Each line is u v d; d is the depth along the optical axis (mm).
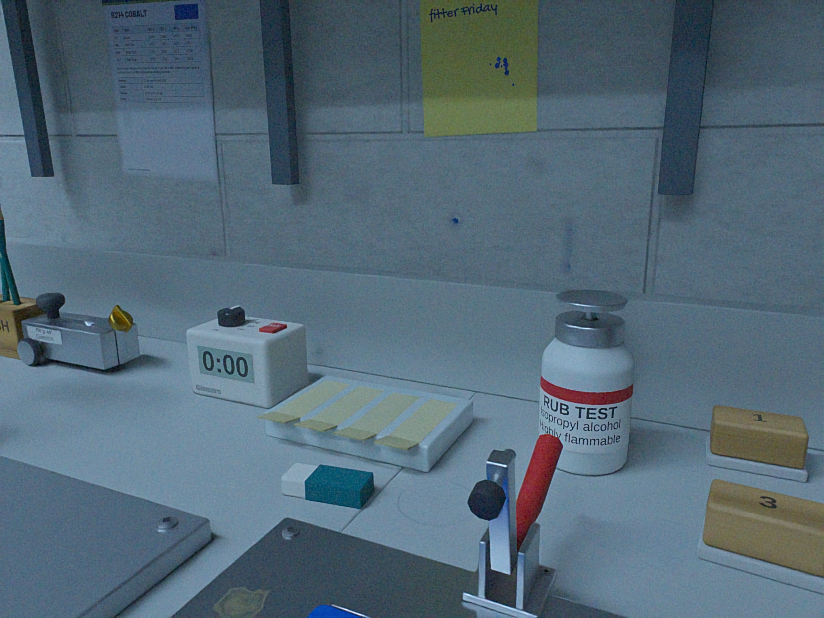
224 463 458
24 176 844
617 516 390
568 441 432
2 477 415
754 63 469
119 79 733
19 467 427
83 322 658
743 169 487
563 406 429
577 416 425
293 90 615
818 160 466
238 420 528
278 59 600
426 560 328
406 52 580
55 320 661
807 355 458
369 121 612
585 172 537
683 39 455
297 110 643
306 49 623
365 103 609
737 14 466
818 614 312
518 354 553
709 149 494
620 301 427
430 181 599
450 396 521
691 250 516
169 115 714
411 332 594
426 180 601
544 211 559
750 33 466
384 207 626
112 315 621
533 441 486
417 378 603
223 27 658
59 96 782
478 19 545
